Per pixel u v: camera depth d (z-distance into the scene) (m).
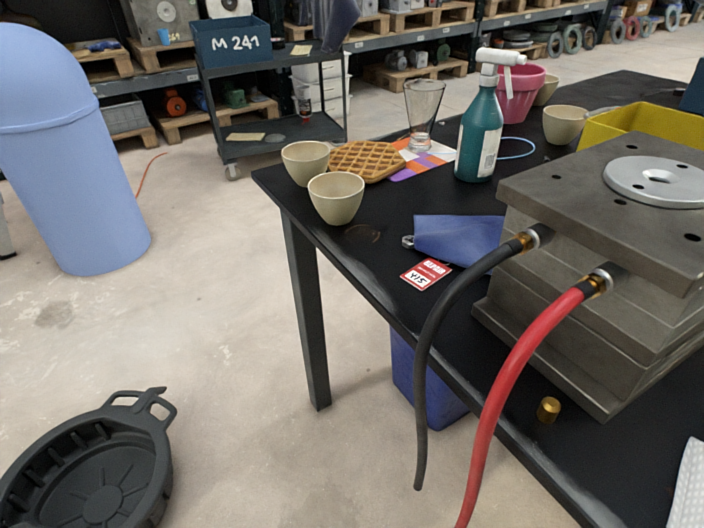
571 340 0.470
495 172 0.901
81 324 1.821
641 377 0.412
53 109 1.644
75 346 1.723
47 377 1.605
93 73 3.081
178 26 3.076
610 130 0.754
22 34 1.577
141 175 2.944
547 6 4.670
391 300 0.602
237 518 1.195
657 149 0.493
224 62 2.402
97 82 2.968
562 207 0.400
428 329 0.425
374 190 0.857
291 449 1.349
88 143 1.796
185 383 1.562
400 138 1.052
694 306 0.365
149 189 2.776
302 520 1.186
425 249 0.672
